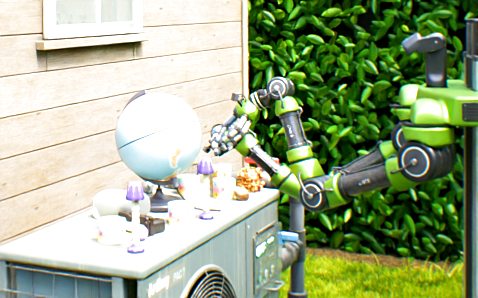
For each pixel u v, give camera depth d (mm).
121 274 2057
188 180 2790
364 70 4759
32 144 2812
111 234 2233
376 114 4822
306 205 2761
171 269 2176
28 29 2790
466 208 2756
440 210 4585
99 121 3181
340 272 4470
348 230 4917
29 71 2797
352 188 2659
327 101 4837
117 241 2237
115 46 3281
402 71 4704
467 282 2744
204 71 4006
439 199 4608
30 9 2799
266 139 5072
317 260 4569
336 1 4895
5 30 2684
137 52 3437
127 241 2265
